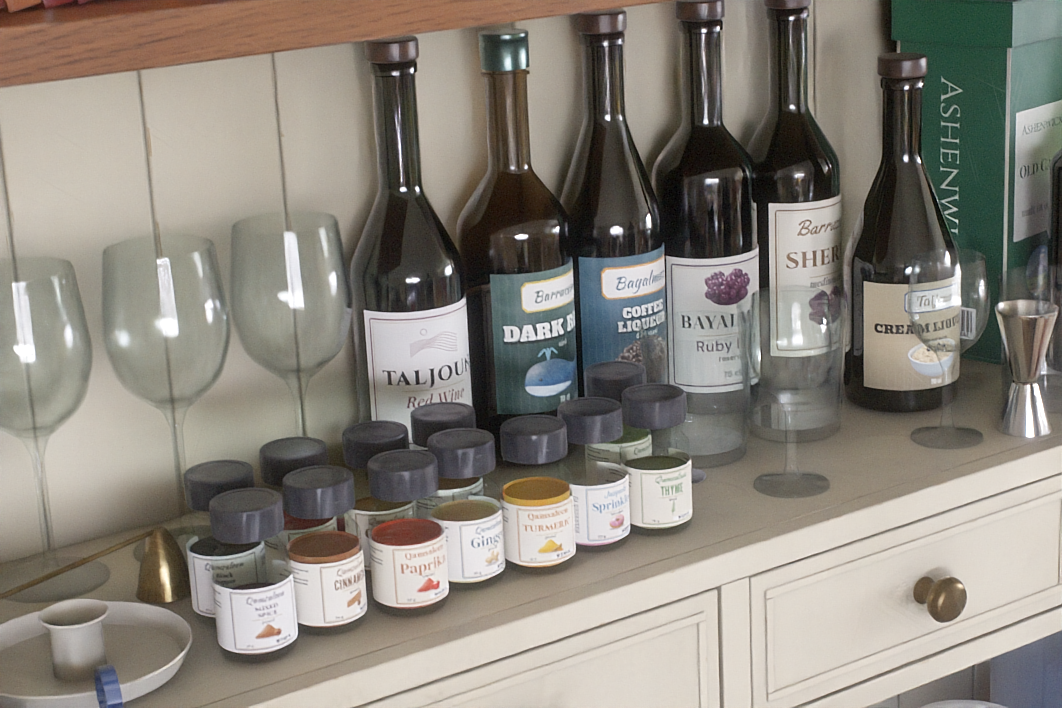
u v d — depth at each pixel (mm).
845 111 1591
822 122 1580
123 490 1300
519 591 1180
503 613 1150
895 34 1557
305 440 1188
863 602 1301
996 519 1357
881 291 1436
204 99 1276
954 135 1545
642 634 1195
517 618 1143
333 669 1089
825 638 1288
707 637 1229
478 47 1384
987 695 1840
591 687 1183
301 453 1165
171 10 971
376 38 1038
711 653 1233
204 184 1288
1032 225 1560
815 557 1268
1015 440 1395
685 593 1209
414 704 1112
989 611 1373
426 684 1116
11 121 1207
